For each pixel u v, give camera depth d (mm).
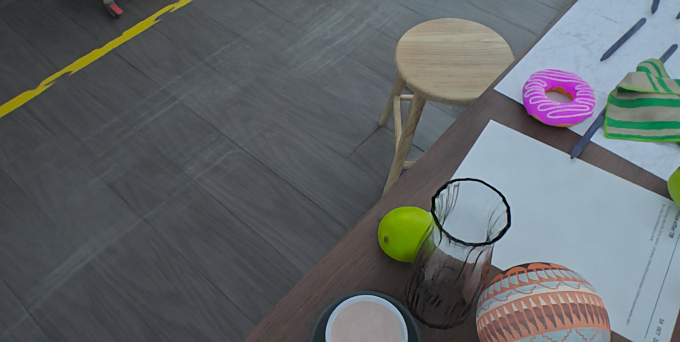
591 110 723
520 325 466
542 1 2073
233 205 1532
